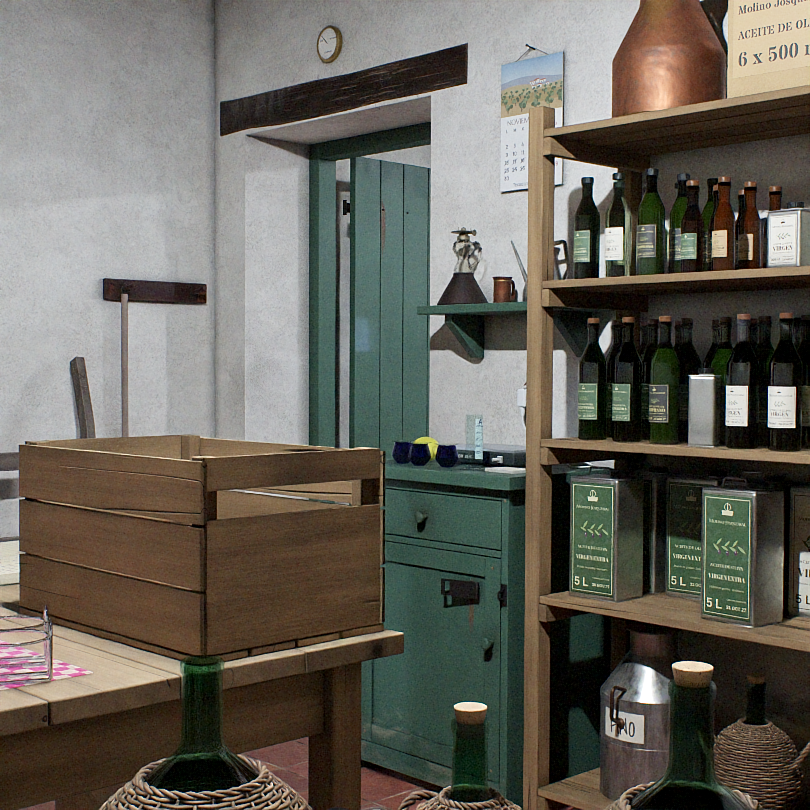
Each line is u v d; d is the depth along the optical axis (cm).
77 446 212.4
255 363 489.2
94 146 462.0
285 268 497.8
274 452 211.9
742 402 288.0
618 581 317.0
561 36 371.3
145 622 180.9
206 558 171.8
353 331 511.1
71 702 156.1
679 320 331.5
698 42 306.8
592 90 363.6
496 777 336.2
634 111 310.3
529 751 329.9
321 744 192.9
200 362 496.0
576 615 333.3
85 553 192.1
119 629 185.8
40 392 450.2
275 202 493.5
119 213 469.9
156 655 178.3
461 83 400.1
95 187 462.8
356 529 190.7
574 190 369.0
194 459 173.6
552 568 344.0
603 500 318.6
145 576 180.6
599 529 319.7
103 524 188.3
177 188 486.7
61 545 197.1
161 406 484.4
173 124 484.6
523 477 331.1
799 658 320.4
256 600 177.9
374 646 190.3
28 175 444.7
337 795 192.1
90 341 463.1
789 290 320.0
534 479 326.7
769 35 288.9
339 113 443.1
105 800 258.6
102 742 166.4
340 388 545.4
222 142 493.7
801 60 283.8
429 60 410.1
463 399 402.9
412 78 415.9
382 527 194.5
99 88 462.7
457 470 348.4
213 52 496.0
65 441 210.9
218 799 133.4
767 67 289.4
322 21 448.8
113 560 186.5
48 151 449.6
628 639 353.2
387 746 366.8
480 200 395.8
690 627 293.5
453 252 404.7
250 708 182.8
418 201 534.3
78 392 446.8
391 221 523.3
